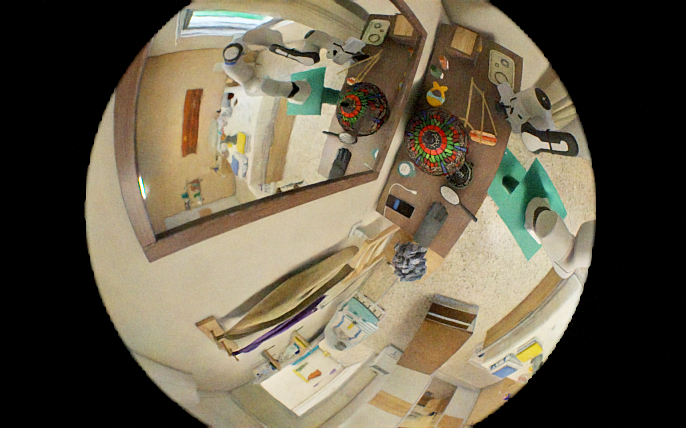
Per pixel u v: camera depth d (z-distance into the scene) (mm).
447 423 789
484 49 370
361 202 873
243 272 496
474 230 1415
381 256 1513
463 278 1563
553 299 525
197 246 323
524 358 480
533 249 478
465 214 727
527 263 1027
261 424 921
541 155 766
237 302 542
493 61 372
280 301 634
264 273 586
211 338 470
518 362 540
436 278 1773
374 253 1308
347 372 3160
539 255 914
